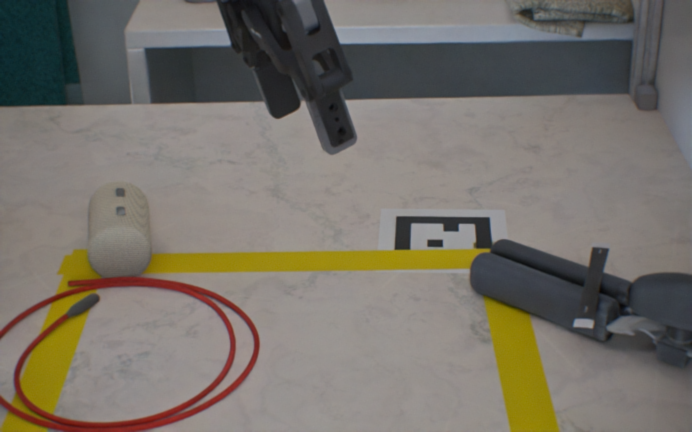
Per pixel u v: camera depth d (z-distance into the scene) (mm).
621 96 1150
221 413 733
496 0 1260
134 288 865
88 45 1553
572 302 788
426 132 1089
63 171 1039
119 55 1558
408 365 772
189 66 1511
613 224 928
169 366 778
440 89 1544
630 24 1190
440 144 1066
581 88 1537
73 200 990
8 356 794
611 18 1184
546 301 801
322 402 740
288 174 1022
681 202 957
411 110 1135
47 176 1032
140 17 1245
